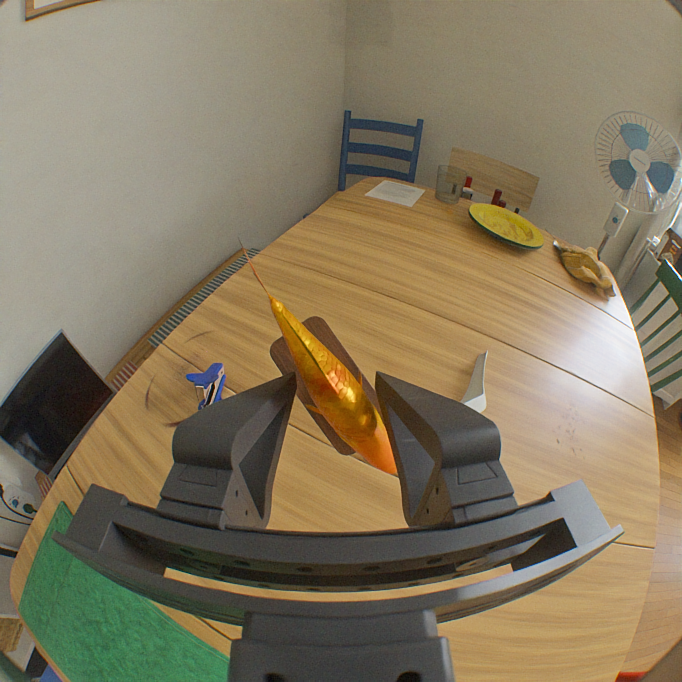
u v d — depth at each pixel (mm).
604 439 259
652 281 753
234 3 358
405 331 372
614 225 678
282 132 914
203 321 376
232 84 591
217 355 340
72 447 442
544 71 579
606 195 805
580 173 825
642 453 233
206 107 573
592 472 234
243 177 870
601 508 201
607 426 271
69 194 364
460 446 68
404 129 1067
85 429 477
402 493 101
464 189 782
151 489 226
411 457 105
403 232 539
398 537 53
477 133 980
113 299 605
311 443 275
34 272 351
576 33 335
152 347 712
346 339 361
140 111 410
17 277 309
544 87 638
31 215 293
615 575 137
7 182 199
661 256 694
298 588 61
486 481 63
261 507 92
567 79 543
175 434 68
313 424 288
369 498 240
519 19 434
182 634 128
